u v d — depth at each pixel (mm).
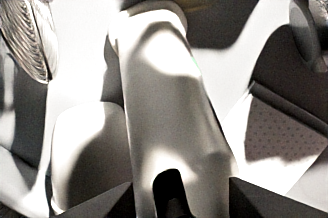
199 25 228
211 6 223
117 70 236
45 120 247
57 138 214
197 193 98
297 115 260
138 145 122
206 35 231
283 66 245
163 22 193
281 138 261
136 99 143
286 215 71
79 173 207
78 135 207
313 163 285
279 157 268
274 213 73
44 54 168
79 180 208
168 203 105
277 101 253
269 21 230
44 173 266
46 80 168
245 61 241
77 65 232
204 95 136
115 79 239
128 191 97
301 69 247
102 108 224
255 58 241
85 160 206
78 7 216
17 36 149
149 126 126
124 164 211
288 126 257
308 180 292
